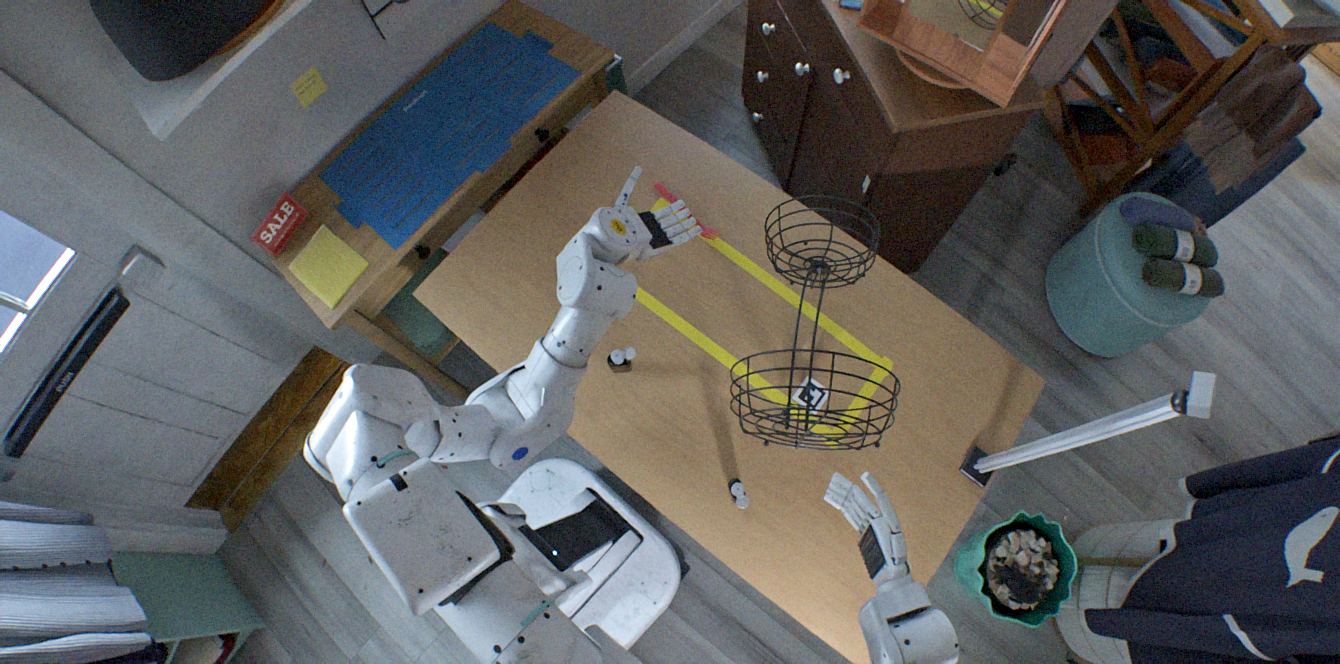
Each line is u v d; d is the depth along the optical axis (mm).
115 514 1395
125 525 1424
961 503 1025
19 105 680
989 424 1066
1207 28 1323
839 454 1072
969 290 1987
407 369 2032
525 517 1107
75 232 960
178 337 1364
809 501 1049
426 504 510
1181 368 1832
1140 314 1545
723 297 1183
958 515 1018
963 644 1625
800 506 1048
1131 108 1641
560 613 597
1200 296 1480
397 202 1278
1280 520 817
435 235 1350
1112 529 1528
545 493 1495
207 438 1660
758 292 1182
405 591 457
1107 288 1611
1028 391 1079
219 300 1416
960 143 1245
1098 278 1639
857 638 966
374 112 1406
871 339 1136
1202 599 808
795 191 1956
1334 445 754
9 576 881
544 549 1026
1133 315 1575
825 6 1228
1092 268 1658
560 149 1324
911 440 1069
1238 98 1173
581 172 1299
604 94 1521
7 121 675
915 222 1611
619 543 1380
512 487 1507
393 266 1252
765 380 1125
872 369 1117
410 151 1322
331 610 1779
